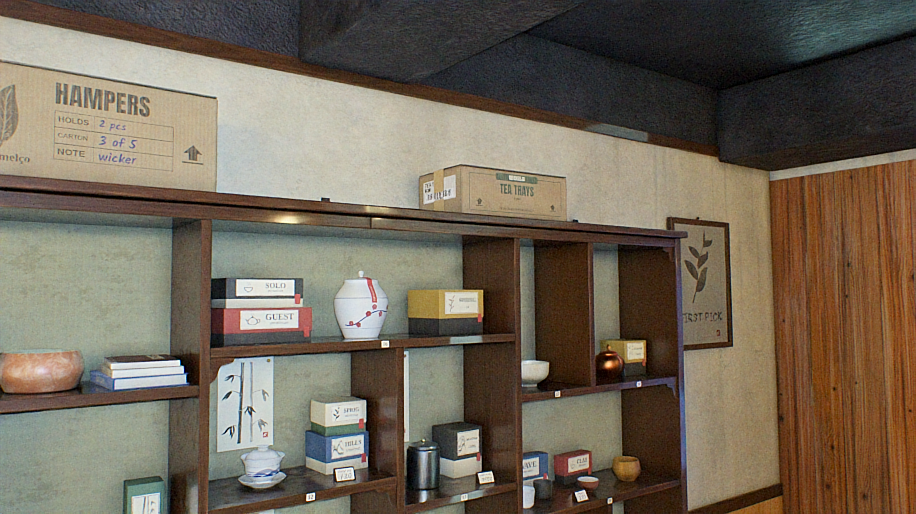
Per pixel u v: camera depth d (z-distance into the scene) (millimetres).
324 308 1719
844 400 2739
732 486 2740
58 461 1363
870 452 2656
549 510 1841
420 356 1879
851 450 2713
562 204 1907
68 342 1385
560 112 2273
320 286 1716
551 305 2075
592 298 1959
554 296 2066
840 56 2420
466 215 1677
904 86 2249
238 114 1636
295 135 1719
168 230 1509
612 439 2314
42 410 1352
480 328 1818
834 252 2787
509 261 1810
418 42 1598
